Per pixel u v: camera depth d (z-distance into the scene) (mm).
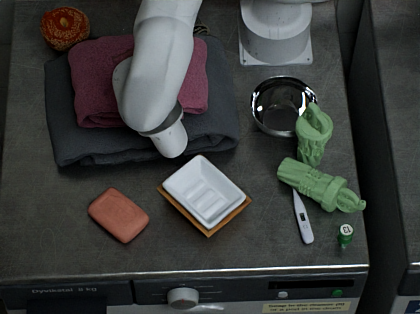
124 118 1389
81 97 1586
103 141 1611
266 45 1703
